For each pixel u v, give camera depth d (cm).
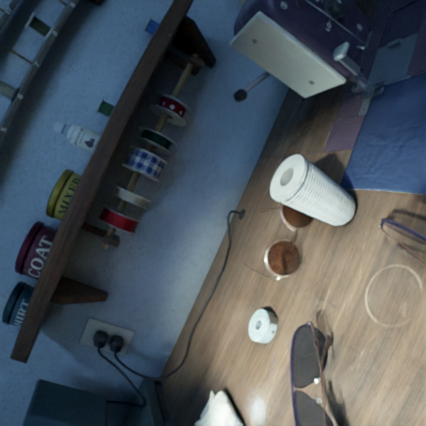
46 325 61.0
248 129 72.4
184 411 52.6
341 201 34.9
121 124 49.0
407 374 23.0
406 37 40.1
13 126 54.9
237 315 51.6
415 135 32.7
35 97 55.7
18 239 57.5
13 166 55.8
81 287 60.0
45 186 58.4
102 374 66.3
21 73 54.2
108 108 53.5
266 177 64.0
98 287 64.2
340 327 31.9
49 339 61.4
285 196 33.3
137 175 57.0
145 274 67.6
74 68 57.7
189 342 62.6
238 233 64.8
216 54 67.7
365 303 30.4
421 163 30.6
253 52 36.2
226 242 68.3
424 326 23.7
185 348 63.8
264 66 38.2
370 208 35.3
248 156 73.2
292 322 39.1
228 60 68.8
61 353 62.6
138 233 66.1
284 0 29.1
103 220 54.0
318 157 49.7
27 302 50.1
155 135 55.0
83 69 58.3
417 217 28.8
